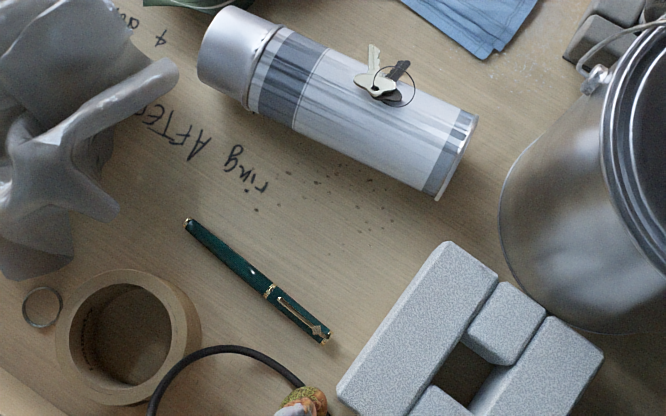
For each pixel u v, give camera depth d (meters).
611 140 0.302
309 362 0.477
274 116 0.471
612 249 0.322
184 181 0.504
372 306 0.485
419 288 0.433
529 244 0.430
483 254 0.491
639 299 0.338
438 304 0.431
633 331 0.423
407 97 0.448
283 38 0.458
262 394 0.473
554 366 0.422
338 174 0.504
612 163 0.300
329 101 0.447
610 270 0.338
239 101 0.486
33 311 0.486
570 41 0.520
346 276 0.489
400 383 0.421
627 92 0.316
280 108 0.461
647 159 0.301
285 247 0.494
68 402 0.474
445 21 0.524
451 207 0.498
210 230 0.497
